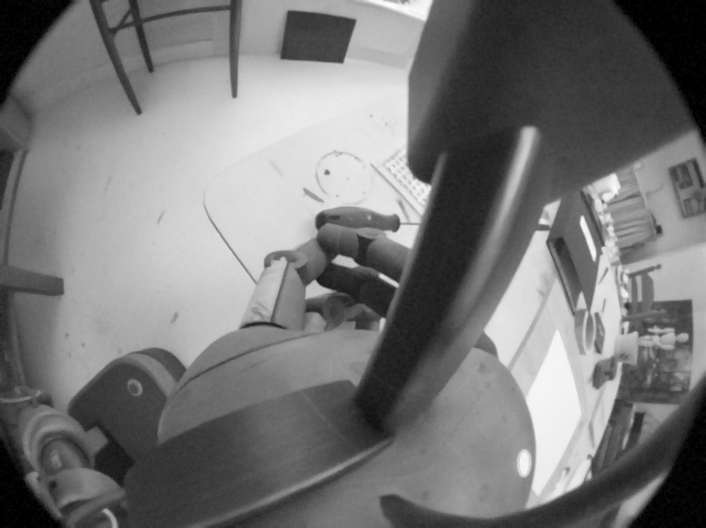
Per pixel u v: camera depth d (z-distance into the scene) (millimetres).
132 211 751
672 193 953
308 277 118
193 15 649
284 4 761
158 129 819
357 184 231
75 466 71
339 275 135
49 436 83
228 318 832
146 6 463
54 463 60
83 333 607
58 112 587
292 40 978
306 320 126
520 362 259
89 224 670
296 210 208
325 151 226
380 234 124
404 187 246
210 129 903
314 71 1136
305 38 986
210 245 848
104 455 338
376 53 1223
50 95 510
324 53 1110
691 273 752
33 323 495
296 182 212
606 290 476
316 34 978
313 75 1128
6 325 294
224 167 905
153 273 758
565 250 360
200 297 809
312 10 836
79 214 652
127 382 471
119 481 317
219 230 184
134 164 768
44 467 54
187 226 826
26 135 482
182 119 863
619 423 900
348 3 815
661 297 1106
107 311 666
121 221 729
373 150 245
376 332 53
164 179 812
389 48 1189
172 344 745
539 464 259
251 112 978
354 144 239
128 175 755
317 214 195
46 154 568
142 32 556
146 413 474
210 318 810
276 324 73
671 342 317
